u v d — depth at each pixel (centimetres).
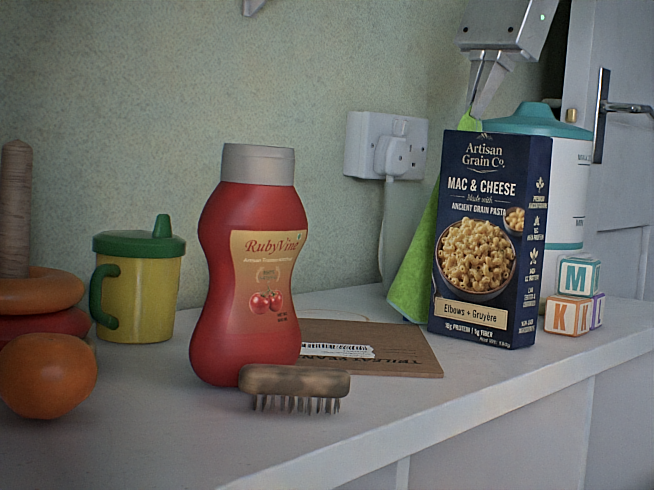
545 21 108.0
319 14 116.8
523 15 105.6
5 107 82.2
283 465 56.6
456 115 147.9
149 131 96.1
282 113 113.1
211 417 64.2
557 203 124.8
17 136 83.5
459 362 86.9
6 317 69.6
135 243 81.2
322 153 120.5
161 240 82.7
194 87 100.6
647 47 174.3
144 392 68.6
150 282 82.4
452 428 74.1
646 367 133.0
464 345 94.5
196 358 70.0
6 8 81.2
